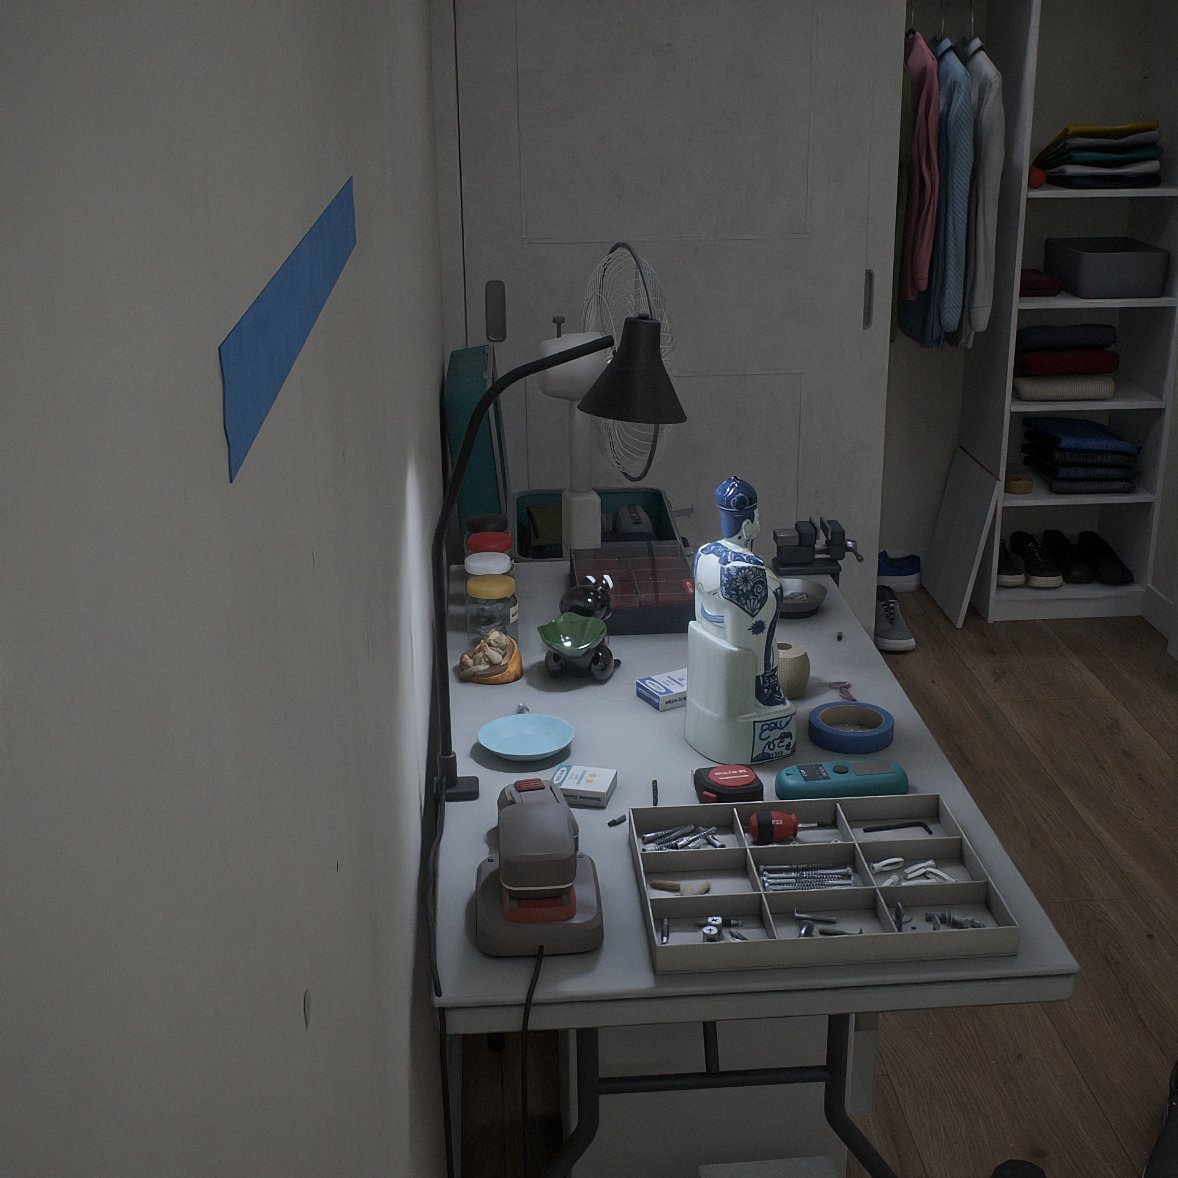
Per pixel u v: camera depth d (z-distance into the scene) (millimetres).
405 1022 1389
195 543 485
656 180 3502
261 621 617
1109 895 2978
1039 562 4368
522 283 3559
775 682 1876
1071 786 3401
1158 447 4196
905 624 4172
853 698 2014
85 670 349
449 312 3545
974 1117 2382
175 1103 424
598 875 1633
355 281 1133
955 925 1529
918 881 1588
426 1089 1692
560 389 2703
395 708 1414
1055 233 4336
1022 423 4470
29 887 301
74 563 343
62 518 334
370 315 1272
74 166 353
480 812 1766
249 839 568
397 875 1358
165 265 452
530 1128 2373
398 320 1690
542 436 3684
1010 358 4062
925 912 1552
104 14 386
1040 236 4336
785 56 3430
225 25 575
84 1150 332
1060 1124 2363
